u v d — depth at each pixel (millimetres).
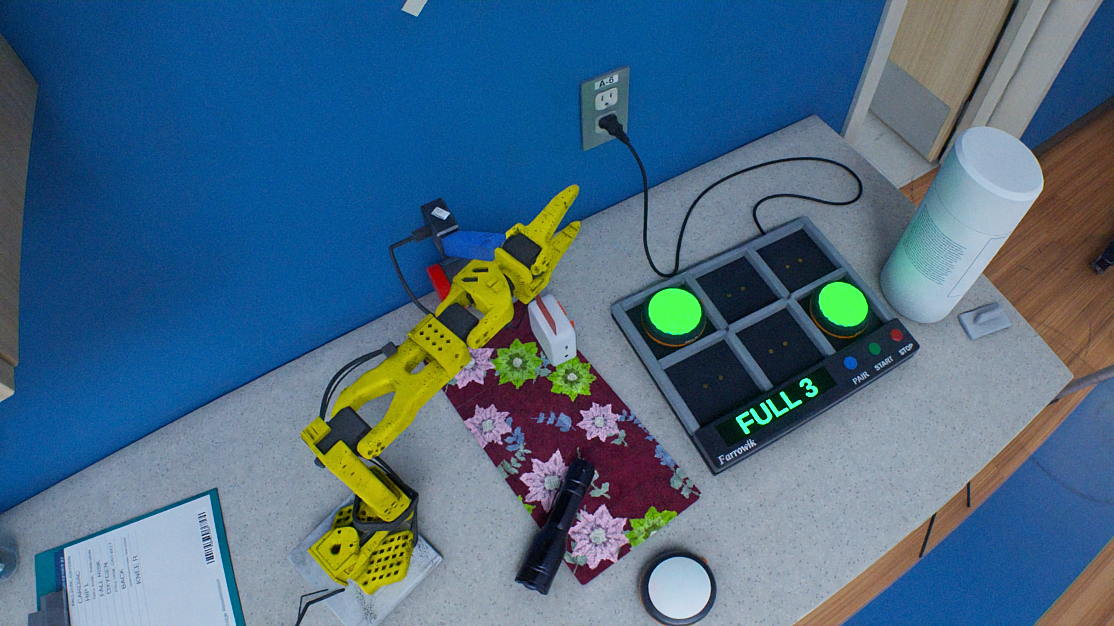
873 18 944
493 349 852
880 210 950
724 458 723
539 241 583
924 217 729
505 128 752
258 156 603
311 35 536
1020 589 1384
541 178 854
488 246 582
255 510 749
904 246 788
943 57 1903
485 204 837
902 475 725
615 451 767
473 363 843
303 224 701
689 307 817
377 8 550
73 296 588
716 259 881
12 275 295
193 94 514
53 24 394
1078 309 1823
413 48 604
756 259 877
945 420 758
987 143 643
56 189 495
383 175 710
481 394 818
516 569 701
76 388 679
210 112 537
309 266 755
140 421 788
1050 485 1524
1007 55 1693
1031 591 1376
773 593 666
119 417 759
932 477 719
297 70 555
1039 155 2205
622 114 828
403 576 680
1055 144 2239
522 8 631
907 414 767
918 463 731
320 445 518
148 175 546
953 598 1400
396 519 646
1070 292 1862
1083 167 2176
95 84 451
